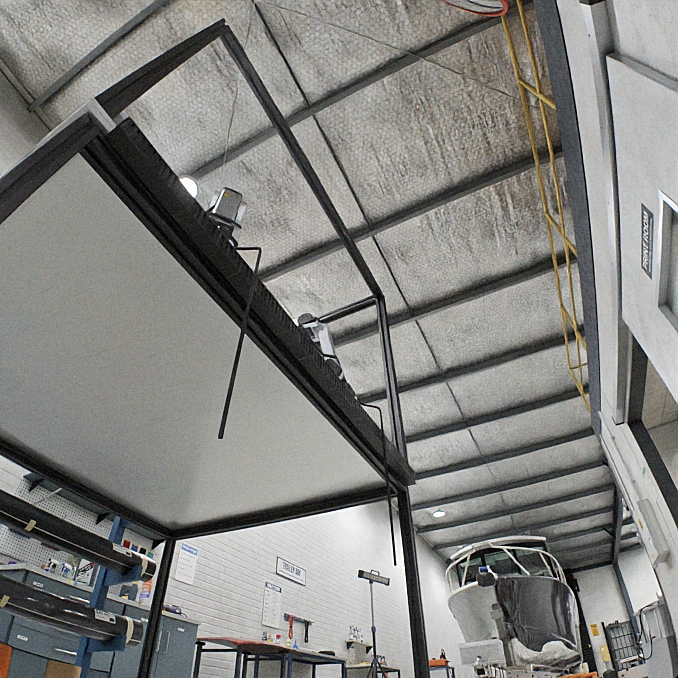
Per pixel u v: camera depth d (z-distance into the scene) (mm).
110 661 2685
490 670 4465
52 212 670
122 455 1250
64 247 721
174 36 4156
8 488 3143
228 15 4035
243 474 1330
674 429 4516
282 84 4525
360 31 4133
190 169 5223
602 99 1734
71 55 4227
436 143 4952
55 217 677
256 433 1156
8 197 415
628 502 4290
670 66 1243
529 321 6900
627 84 1504
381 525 10513
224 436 1167
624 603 14030
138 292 797
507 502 11678
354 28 4114
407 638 9531
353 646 7192
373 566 9215
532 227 5692
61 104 4604
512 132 4832
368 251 6026
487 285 6423
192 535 1648
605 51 1574
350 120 4800
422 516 12261
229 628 4781
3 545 2919
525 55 4241
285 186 5363
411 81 4498
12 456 1217
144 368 958
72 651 2473
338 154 5053
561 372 7807
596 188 2422
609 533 13113
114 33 4000
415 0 3934
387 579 4524
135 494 1453
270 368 959
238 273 741
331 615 6932
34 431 1164
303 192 5396
